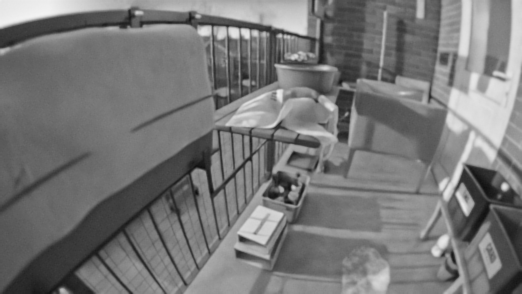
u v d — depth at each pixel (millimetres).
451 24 1288
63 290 246
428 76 1846
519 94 542
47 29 203
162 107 317
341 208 1343
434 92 1795
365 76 2172
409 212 1248
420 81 1899
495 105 791
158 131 318
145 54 275
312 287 857
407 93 1646
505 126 678
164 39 303
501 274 313
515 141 582
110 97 232
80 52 183
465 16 1016
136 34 254
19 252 113
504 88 678
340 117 2507
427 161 1288
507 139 652
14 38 151
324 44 2202
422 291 726
